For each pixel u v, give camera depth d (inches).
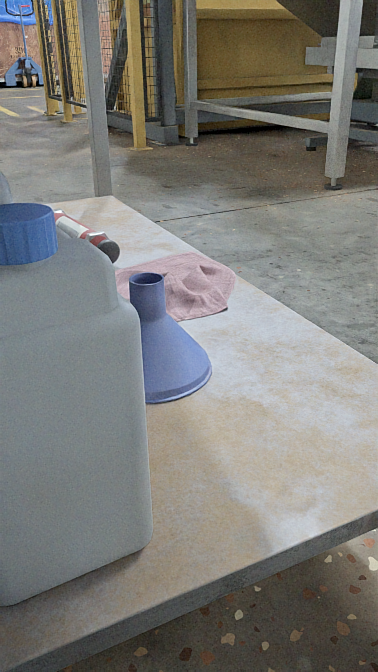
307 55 124.61
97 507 15.57
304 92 158.99
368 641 23.07
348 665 22.20
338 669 22.06
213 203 87.29
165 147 136.29
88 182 102.51
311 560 26.73
